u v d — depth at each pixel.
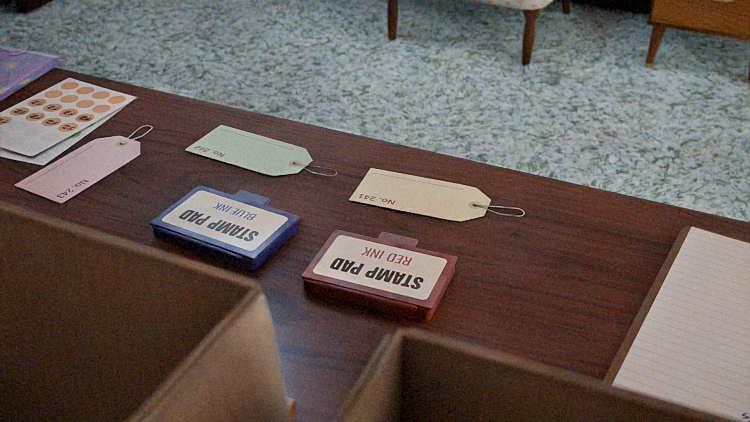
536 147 2.409
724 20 2.615
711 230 0.769
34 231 0.385
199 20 3.159
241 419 0.338
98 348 0.409
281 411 0.366
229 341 0.324
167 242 0.749
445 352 0.318
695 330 0.654
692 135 2.475
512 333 0.656
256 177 0.837
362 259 0.706
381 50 2.943
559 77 2.782
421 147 2.399
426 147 2.406
